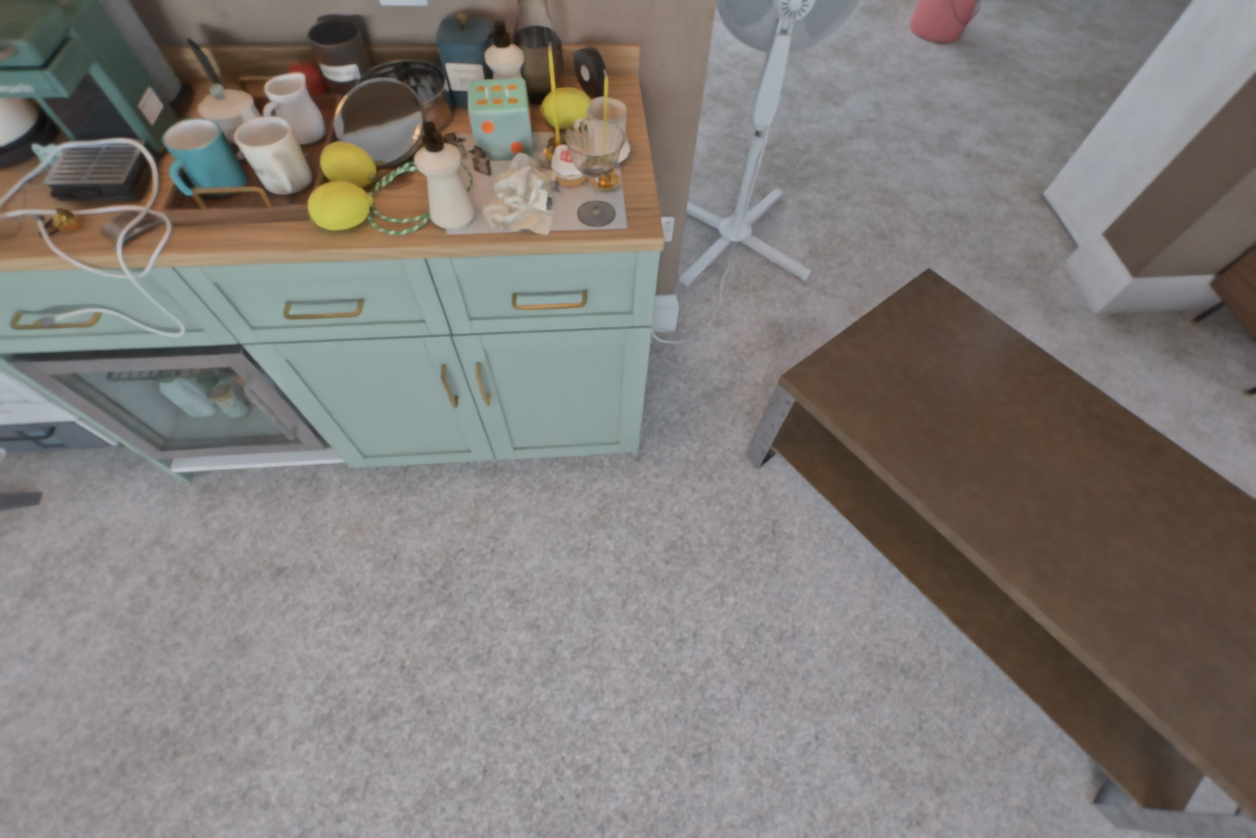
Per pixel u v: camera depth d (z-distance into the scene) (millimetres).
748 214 2308
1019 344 1500
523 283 1084
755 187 2455
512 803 1322
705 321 2069
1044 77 2990
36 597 1515
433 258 1004
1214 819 1082
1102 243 2126
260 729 1380
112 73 949
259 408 1290
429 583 1568
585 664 1479
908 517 1542
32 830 1268
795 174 2510
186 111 1138
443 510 1675
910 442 1338
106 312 1059
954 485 1286
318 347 1181
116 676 1428
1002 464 1317
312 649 1473
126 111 982
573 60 1222
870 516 1539
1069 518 1255
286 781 1329
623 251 1020
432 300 1092
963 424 1368
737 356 1995
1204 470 1328
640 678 1466
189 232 972
